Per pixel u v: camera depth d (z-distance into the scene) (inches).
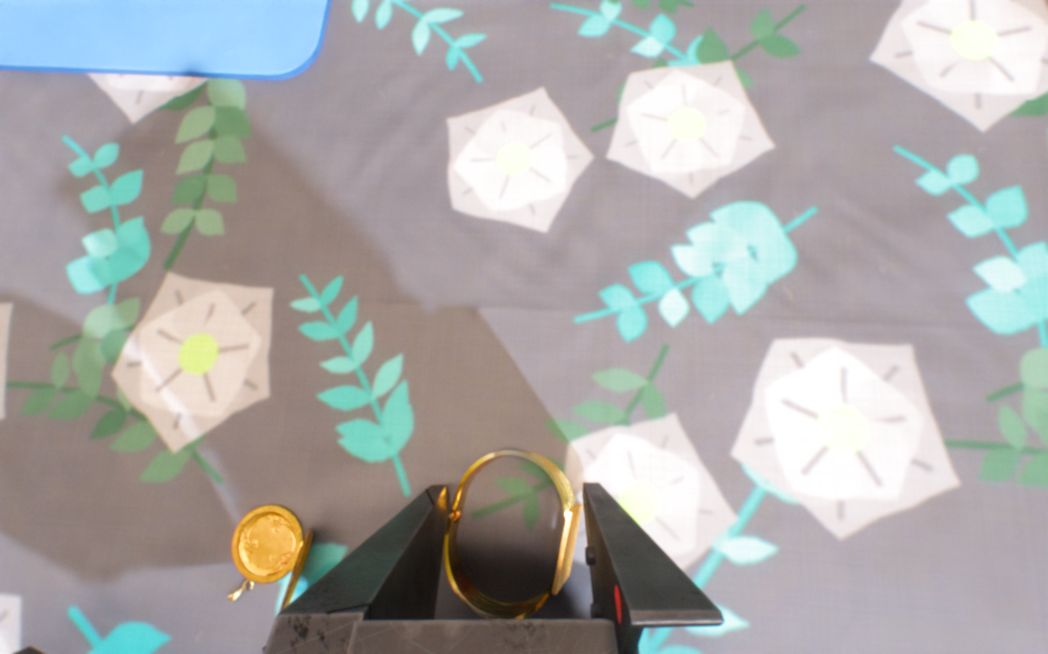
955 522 7.51
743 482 7.87
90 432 8.90
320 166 9.69
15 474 8.85
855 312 8.29
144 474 8.66
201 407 8.84
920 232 8.49
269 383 8.83
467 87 9.81
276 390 8.80
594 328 8.58
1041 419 7.72
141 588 8.25
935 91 9.01
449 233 9.18
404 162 9.57
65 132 10.35
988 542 7.42
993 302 8.15
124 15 10.68
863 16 9.45
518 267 8.93
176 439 8.75
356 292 9.07
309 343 8.93
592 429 8.22
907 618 7.29
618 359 8.44
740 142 9.10
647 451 8.08
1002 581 7.30
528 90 9.69
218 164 9.89
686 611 3.90
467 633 3.68
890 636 7.26
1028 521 7.44
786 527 7.68
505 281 8.89
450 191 9.36
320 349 8.89
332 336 8.93
